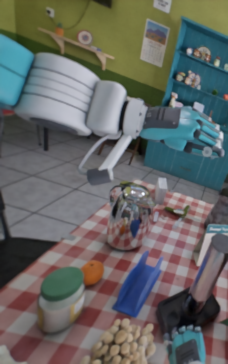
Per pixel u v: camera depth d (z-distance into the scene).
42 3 2.325
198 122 0.211
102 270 0.491
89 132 0.193
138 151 3.012
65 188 1.751
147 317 0.464
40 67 0.160
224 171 2.654
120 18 2.364
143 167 2.632
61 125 0.172
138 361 0.356
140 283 0.524
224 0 2.273
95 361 0.332
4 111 1.722
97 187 1.922
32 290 0.431
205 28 2.192
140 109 0.194
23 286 0.431
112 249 0.589
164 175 2.645
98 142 0.189
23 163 1.845
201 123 0.212
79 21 2.386
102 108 0.180
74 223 1.460
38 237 1.268
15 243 0.771
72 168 2.049
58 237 1.317
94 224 0.647
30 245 0.785
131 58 2.528
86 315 0.426
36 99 0.155
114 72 2.596
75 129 0.183
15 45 0.149
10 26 2.374
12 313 0.387
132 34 2.425
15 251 0.745
